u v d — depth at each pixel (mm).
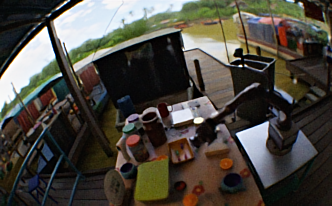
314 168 1041
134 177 930
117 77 3262
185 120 1215
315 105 1769
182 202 707
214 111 1264
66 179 2134
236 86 1871
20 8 795
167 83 3413
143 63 3155
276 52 5139
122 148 1005
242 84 1758
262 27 5286
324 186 756
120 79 3293
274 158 858
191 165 895
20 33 1519
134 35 22455
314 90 2237
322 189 752
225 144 945
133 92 3464
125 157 1041
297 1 3294
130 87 3401
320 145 1200
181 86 3465
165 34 2791
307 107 1778
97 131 2861
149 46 2990
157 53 3074
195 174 833
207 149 920
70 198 1628
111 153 3154
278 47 4795
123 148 1013
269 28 4814
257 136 1079
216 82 3484
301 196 904
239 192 647
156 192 703
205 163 876
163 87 3455
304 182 1007
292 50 4211
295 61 3364
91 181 2009
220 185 723
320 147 1180
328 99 1673
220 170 801
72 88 2373
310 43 3264
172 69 3257
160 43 2976
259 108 1712
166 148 1077
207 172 819
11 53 1884
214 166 837
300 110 1808
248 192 625
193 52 6460
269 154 903
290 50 4104
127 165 984
